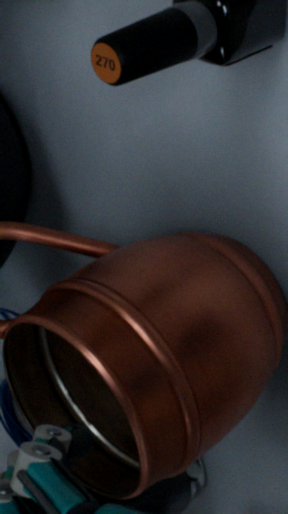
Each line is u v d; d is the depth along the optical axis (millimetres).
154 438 303
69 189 439
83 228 445
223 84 333
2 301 546
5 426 608
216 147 351
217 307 322
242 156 343
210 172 360
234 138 342
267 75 316
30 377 364
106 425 377
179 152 369
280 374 384
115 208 418
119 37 257
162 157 378
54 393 372
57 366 376
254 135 334
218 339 317
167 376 304
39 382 367
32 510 179
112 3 357
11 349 350
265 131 329
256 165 340
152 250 338
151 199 396
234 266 342
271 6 287
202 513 486
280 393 390
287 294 359
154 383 302
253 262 352
